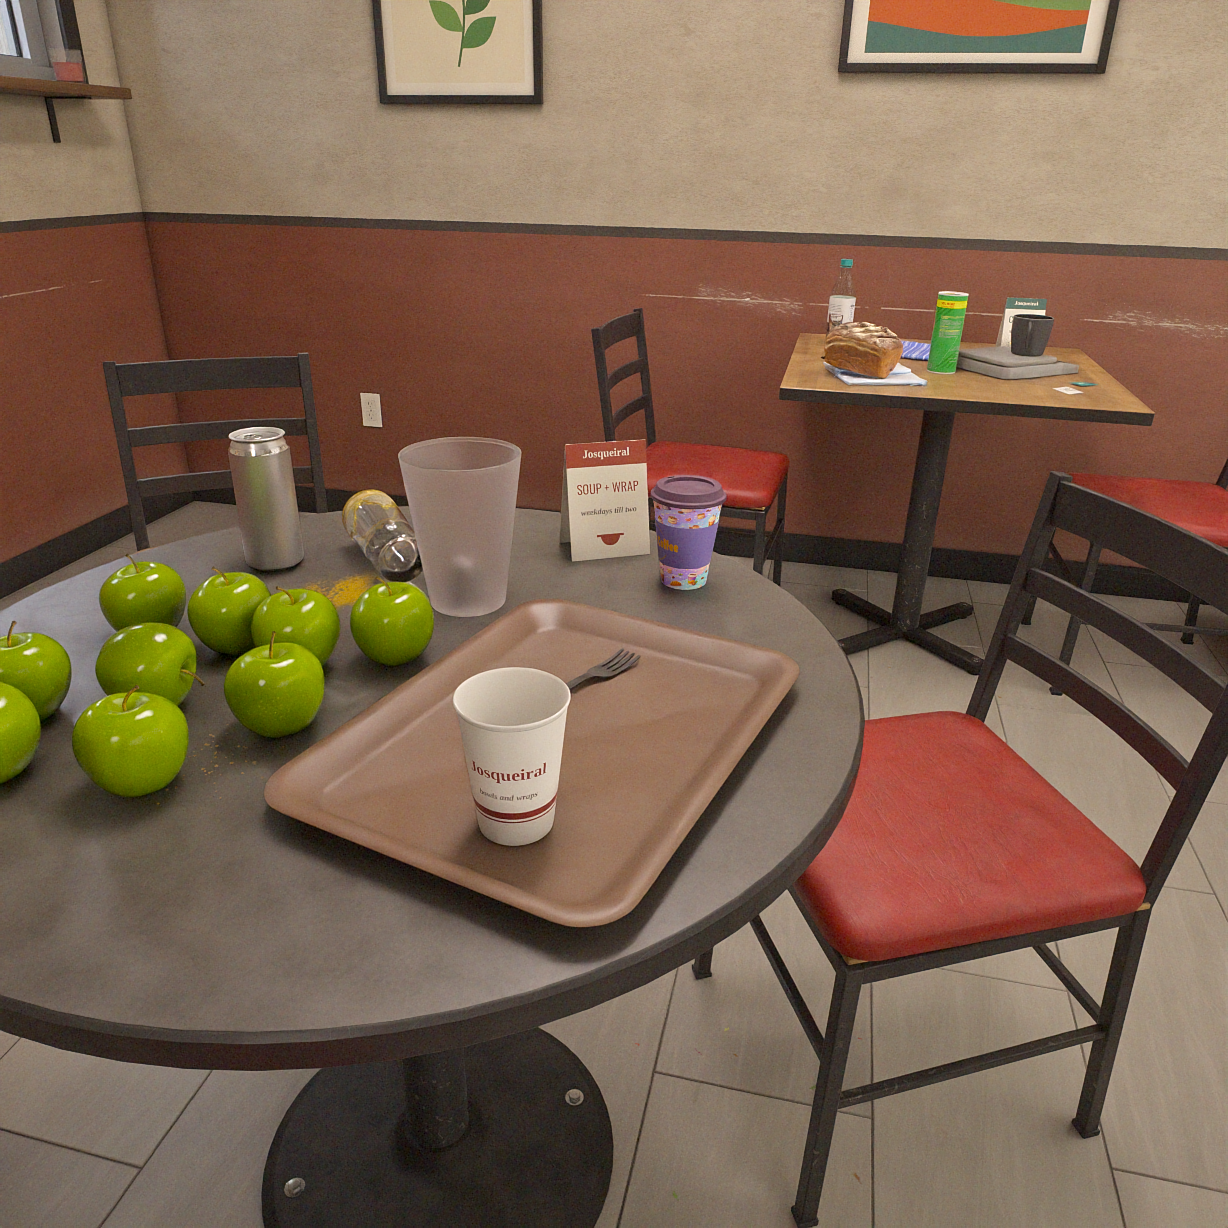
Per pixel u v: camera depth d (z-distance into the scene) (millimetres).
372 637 871
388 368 3164
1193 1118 1309
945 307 2173
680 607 1038
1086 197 2501
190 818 695
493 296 2980
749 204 2699
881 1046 1410
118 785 688
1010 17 2366
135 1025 529
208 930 595
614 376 2441
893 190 2599
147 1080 1336
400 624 869
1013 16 2364
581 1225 1150
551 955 581
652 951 589
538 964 575
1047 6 2339
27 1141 1249
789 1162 1243
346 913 610
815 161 2614
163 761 696
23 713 716
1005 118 2469
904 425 2855
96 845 666
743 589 1084
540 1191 1178
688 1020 1448
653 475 2412
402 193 2912
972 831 1133
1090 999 1236
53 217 2786
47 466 2874
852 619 2737
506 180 2825
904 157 2560
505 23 2637
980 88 2454
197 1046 525
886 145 2558
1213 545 1042
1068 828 1150
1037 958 1573
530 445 3162
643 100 2649
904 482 2926
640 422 3041
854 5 2432
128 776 685
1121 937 1130
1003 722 2241
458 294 3004
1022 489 2853
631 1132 1279
